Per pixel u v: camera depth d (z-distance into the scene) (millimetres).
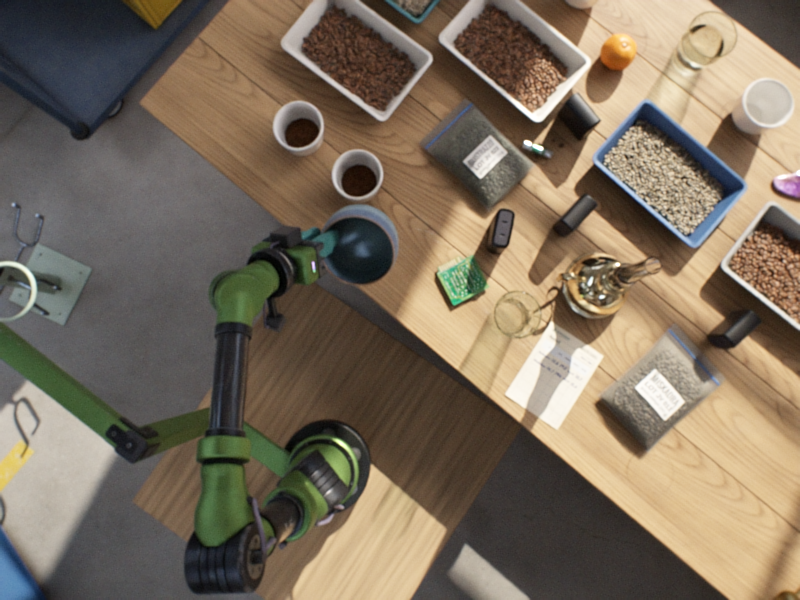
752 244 1102
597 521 1959
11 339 813
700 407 1084
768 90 1093
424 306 1106
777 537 1063
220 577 689
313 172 1131
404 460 1245
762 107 1121
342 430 1207
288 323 1273
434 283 1110
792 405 1083
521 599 1940
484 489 1972
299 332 1271
